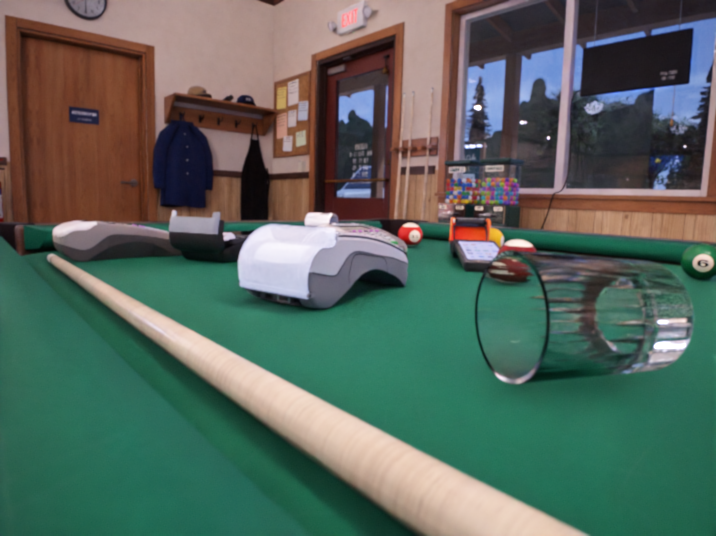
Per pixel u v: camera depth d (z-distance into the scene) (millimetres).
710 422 210
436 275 648
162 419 126
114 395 137
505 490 158
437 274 658
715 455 180
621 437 196
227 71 4180
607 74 2283
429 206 3183
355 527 138
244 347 307
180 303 429
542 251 1062
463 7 2837
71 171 3513
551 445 189
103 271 597
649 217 2173
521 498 153
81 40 3351
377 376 263
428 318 401
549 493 156
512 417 215
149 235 742
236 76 4247
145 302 428
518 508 116
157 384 240
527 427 205
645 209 2173
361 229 825
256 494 97
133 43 3590
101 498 84
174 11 3783
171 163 3835
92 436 108
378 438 151
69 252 663
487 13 2808
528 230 1127
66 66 3387
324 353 300
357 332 351
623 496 154
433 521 123
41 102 3310
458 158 3059
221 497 93
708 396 241
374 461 143
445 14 2934
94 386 141
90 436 107
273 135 4545
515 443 191
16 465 88
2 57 3034
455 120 3044
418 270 692
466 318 405
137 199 3884
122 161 3761
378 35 3389
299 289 421
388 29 3310
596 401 234
